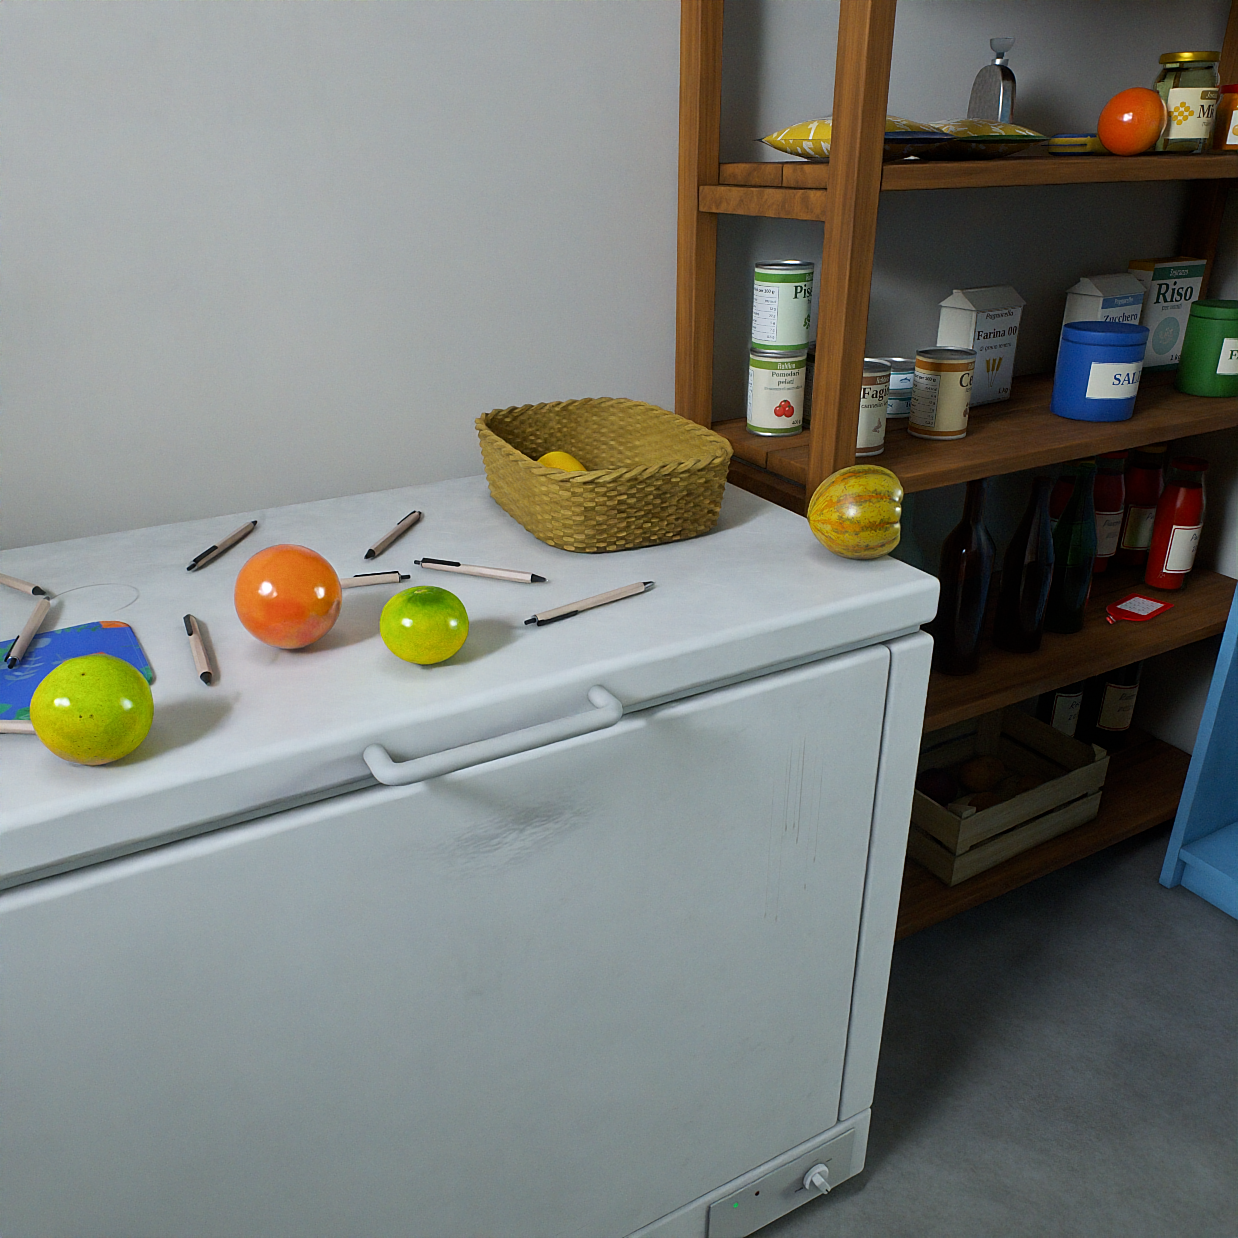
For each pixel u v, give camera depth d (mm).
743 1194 1175
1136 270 1678
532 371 1331
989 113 1418
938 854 1654
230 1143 802
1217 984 1626
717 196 1251
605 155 1273
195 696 767
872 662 955
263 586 784
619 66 1241
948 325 1503
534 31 1180
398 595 795
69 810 647
